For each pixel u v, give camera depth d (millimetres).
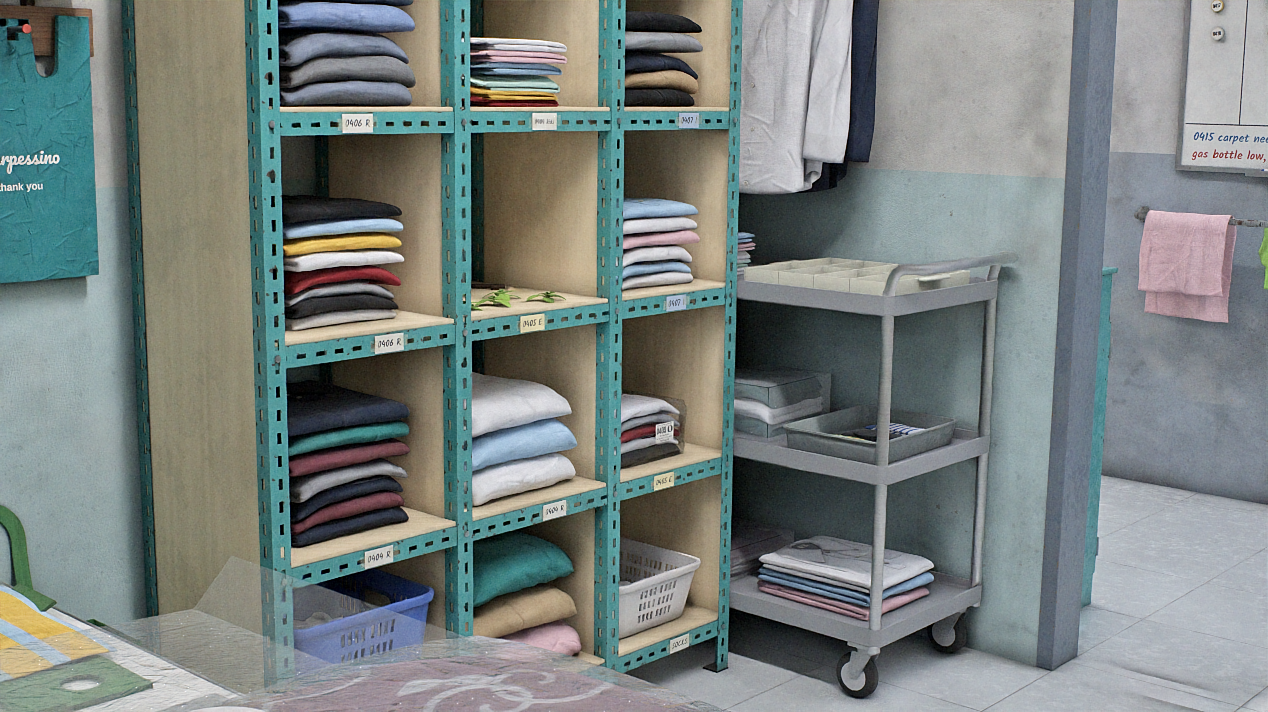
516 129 2797
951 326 3547
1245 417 4938
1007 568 3523
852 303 3161
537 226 3151
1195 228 4860
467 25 2678
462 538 2819
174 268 2610
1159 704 3281
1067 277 3335
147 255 2663
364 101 2589
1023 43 3343
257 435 2496
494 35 3169
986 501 3539
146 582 2792
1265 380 4881
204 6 2462
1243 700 3304
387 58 2611
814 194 3759
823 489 3846
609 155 2991
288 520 2523
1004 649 3552
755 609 3429
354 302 2648
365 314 2685
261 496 2509
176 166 2570
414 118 2619
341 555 2619
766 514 3976
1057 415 3389
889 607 3386
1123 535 4564
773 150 3463
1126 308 5168
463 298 3017
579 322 2982
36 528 2628
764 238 3877
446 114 2671
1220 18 4828
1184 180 4982
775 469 3939
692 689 3349
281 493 2506
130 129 2648
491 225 3242
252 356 2484
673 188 3404
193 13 2485
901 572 3405
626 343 3553
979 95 3430
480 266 3275
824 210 3745
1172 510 4848
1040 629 3478
